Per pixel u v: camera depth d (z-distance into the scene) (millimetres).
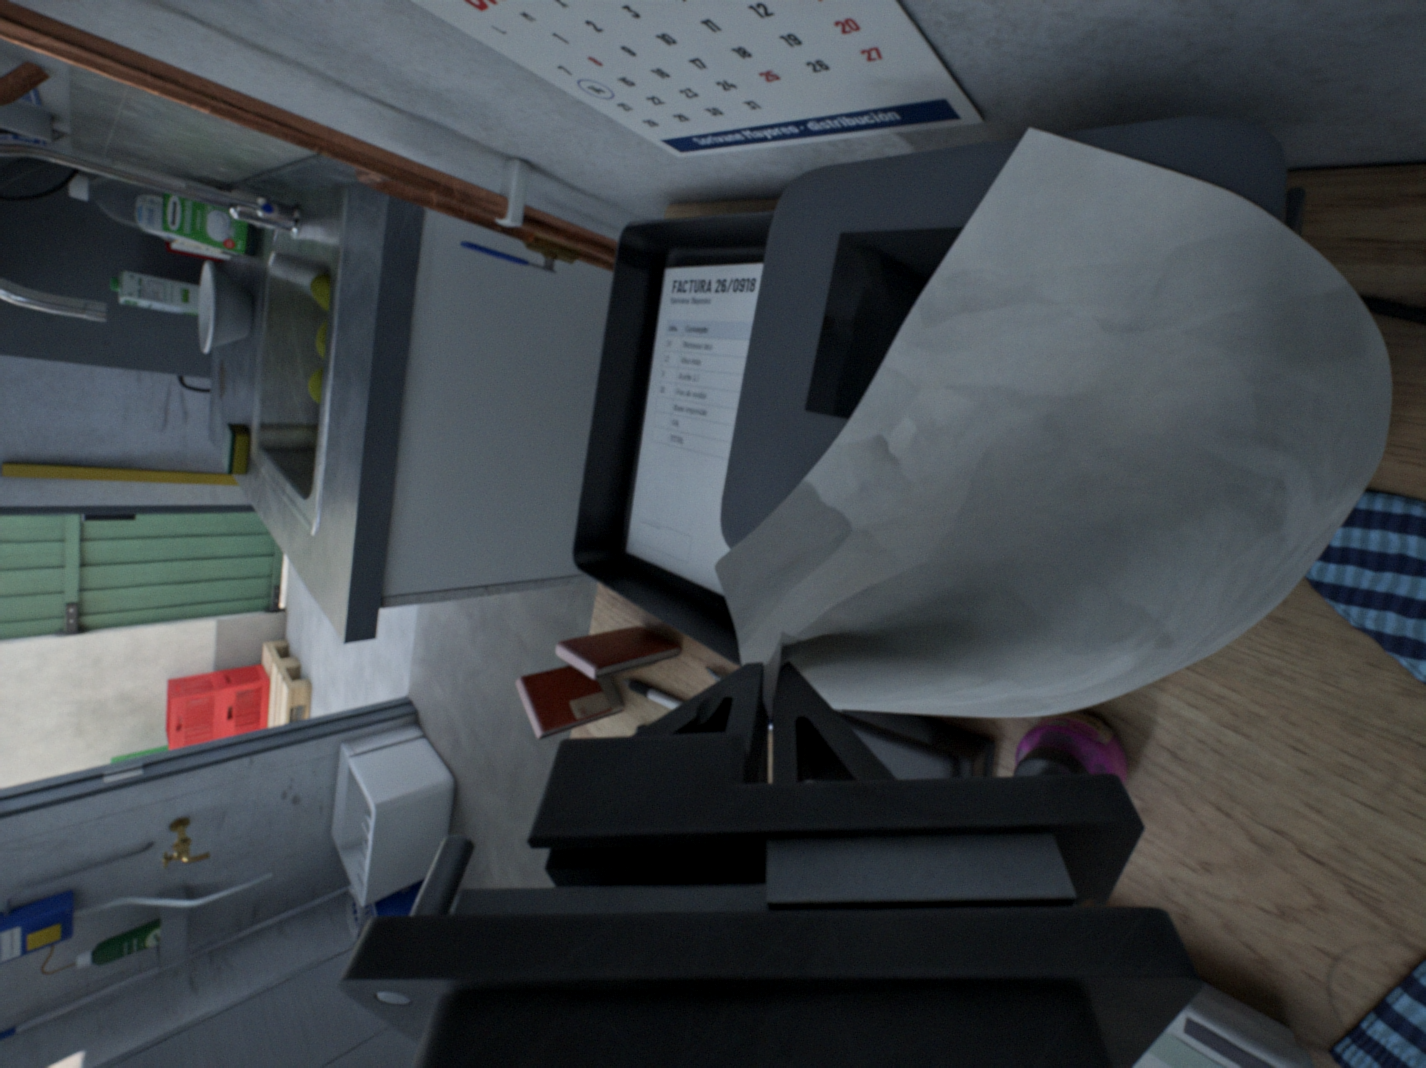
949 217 231
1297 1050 266
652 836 86
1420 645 256
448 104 457
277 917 2638
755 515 297
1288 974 286
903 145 357
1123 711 332
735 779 92
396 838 2513
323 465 846
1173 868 316
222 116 415
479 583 902
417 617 2961
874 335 251
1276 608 290
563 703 587
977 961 70
